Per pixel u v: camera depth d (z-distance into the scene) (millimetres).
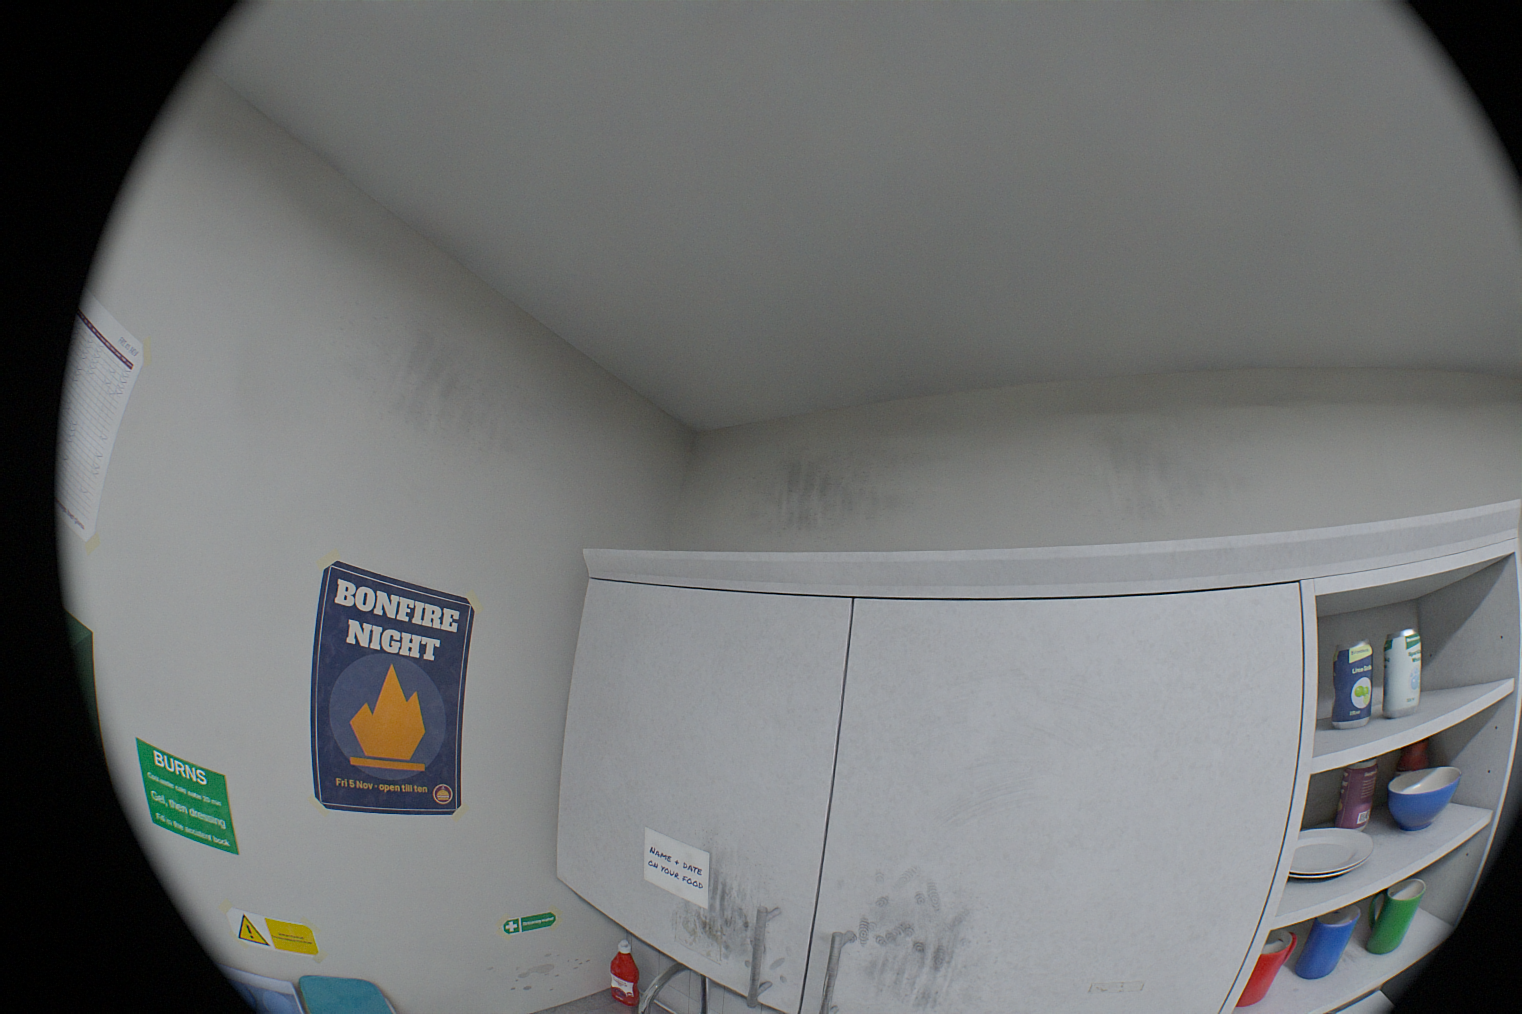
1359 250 304
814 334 822
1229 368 668
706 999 572
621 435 1027
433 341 612
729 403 1092
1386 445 438
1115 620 387
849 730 467
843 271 668
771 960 381
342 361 456
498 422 745
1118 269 553
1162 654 352
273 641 324
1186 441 681
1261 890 193
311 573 407
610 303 770
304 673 364
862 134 442
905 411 977
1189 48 218
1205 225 425
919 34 310
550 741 770
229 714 212
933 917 343
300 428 396
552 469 856
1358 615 395
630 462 1049
